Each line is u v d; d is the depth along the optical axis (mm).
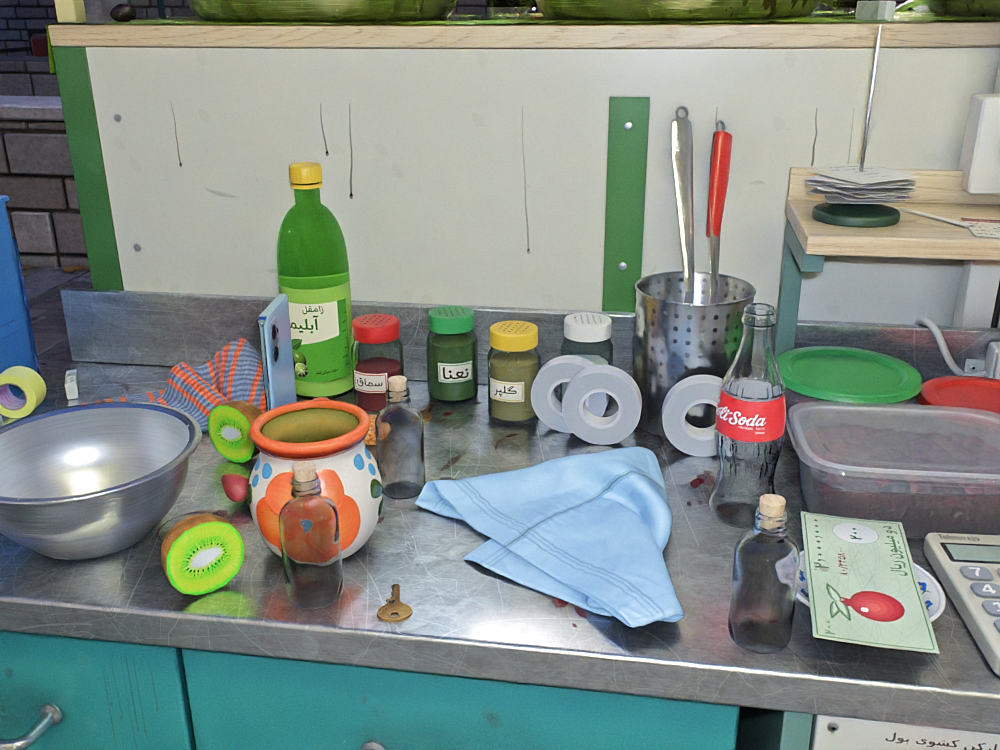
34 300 4375
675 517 773
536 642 625
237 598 674
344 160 1038
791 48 928
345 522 689
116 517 688
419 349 1036
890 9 923
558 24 976
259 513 691
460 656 632
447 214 1041
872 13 938
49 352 3730
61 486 791
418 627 641
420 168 1028
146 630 667
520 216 1029
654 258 1021
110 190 1096
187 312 1066
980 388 892
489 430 929
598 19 1046
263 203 1071
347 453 686
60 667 717
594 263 1034
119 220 1107
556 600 667
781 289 931
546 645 622
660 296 954
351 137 1028
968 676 593
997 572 667
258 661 684
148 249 1115
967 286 943
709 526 759
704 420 893
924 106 926
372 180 1041
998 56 900
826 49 921
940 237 777
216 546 672
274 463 682
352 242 1070
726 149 943
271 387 765
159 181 1082
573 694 650
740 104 952
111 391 1028
